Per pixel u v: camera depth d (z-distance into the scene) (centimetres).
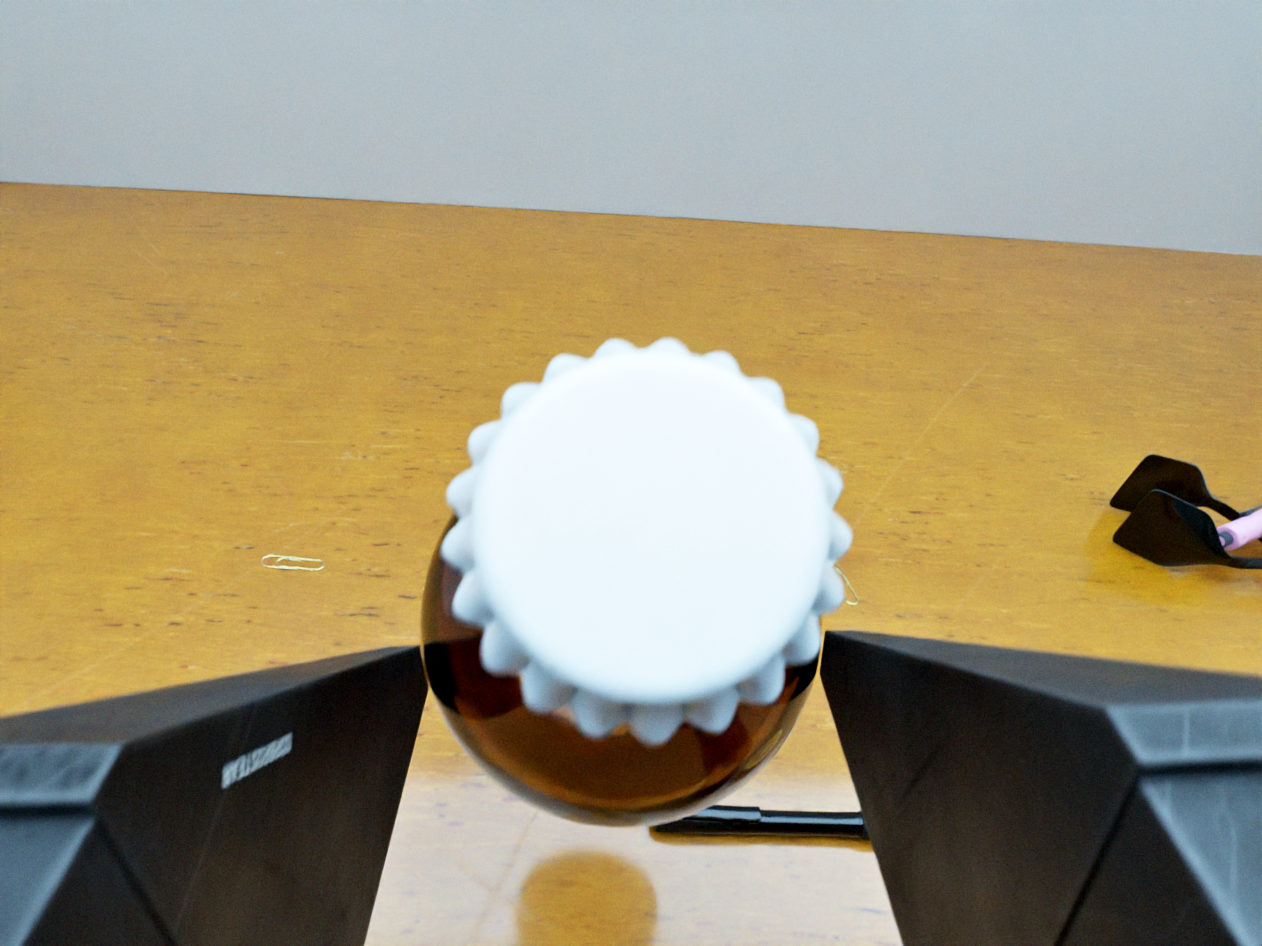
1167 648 44.1
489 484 6.0
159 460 49.2
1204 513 45.8
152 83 68.5
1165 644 44.3
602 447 6.1
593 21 66.0
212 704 8.0
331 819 10.3
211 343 58.2
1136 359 65.2
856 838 35.4
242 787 8.0
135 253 66.4
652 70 68.6
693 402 6.2
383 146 72.5
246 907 7.9
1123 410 60.0
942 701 9.4
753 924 32.5
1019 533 49.8
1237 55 68.3
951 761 9.2
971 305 69.6
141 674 38.7
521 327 62.3
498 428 6.3
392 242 70.5
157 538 44.8
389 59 67.6
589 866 33.7
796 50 67.7
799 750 38.2
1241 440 58.3
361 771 11.5
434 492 48.9
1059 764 6.8
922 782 10.1
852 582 46.0
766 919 32.7
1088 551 49.1
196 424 51.8
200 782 7.2
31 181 74.0
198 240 68.6
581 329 62.7
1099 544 49.6
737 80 69.3
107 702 8.4
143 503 46.6
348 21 65.6
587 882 33.3
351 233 71.2
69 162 72.9
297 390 55.0
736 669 5.8
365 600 42.8
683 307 66.0
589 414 6.2
